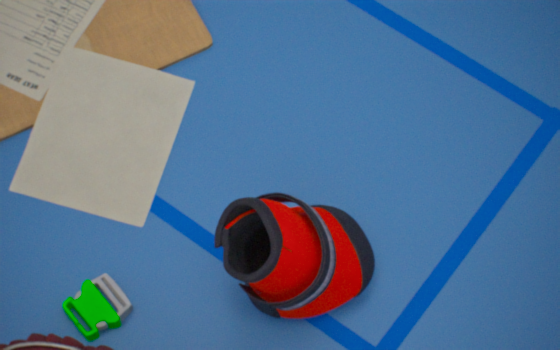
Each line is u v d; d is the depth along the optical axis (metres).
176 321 0.981
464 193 1.022
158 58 1.066
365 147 1.038
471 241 1.006
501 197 1.020
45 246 1.005
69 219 1.014
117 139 1.041
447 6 1.090
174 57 1.066
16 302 0.987
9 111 1.047
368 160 1.034
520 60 1.069
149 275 0.996
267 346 0.973
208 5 1.091
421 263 0.999
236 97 1.056
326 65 1.068
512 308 0.984
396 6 1.090
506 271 0.996
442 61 1.069
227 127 1.046
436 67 1.067
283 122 1.047
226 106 1.053
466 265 0.998
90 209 1.017
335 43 1.076
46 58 1.066
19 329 0.979
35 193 1.023
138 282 0.994
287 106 1.053
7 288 0.992
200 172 1.030
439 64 1.068
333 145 1.039
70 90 1.054
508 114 1.050
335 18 1.086
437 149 1.037
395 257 1.001
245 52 1.073
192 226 1.012
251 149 1.038
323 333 0.977
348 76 1.064
